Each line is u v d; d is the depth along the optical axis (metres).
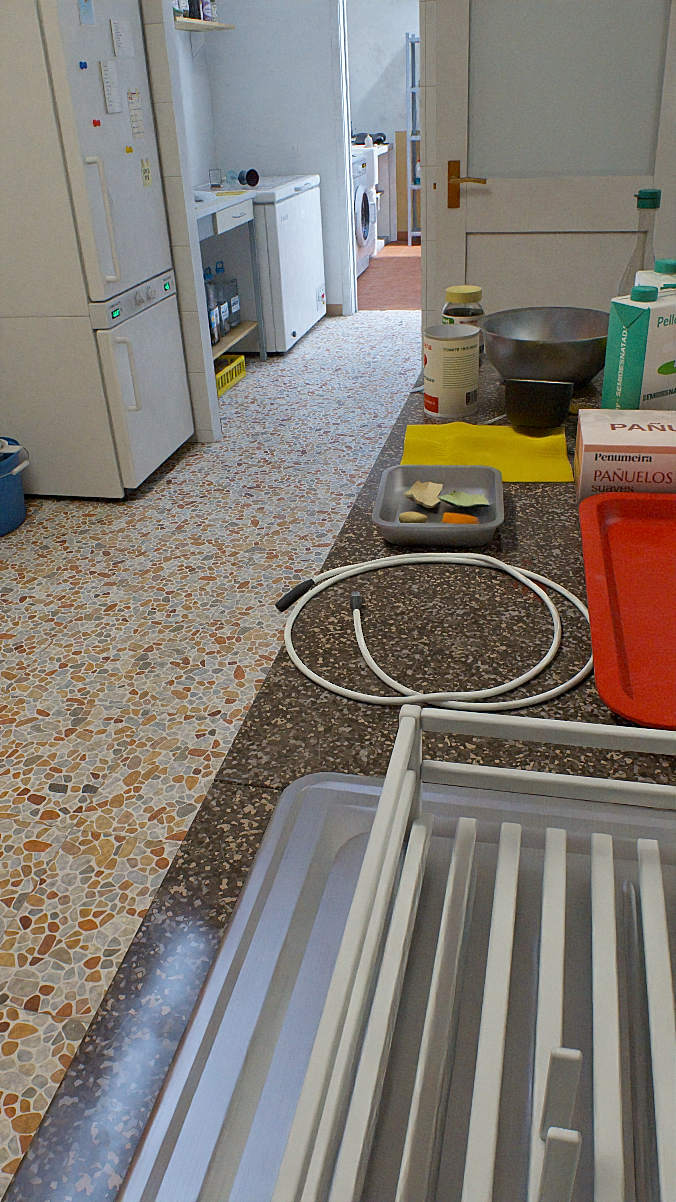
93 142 2.740
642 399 1.002
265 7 5.003
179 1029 0.440
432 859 0.535
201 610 2.588
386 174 8.122
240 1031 0.435
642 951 0.470
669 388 1.014
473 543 0.869
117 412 3.090
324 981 0.465
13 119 2.658
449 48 2.775
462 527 0.851
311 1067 0.317
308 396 4.319
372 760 0.610
